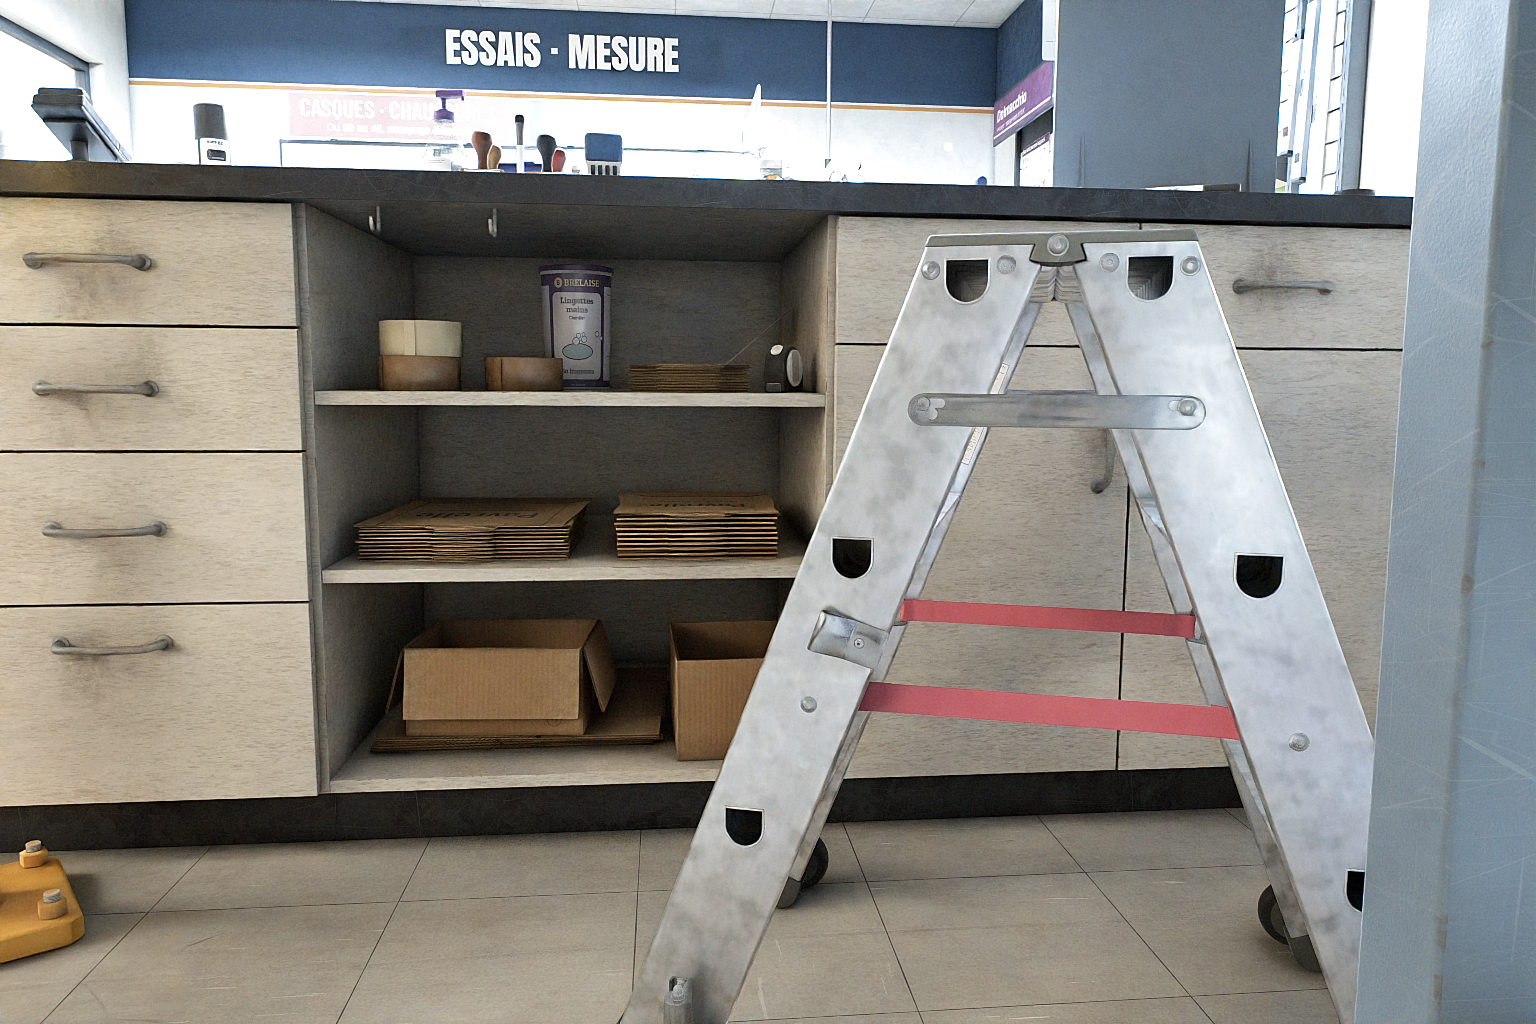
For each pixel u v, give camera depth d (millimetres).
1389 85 3296
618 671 1970
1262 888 1434
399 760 1580
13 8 5449
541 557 1574
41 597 1412
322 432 1476
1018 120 6103
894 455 881
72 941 1270
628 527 1567
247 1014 1135
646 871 1471
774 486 2138
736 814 981
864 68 7078
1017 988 1193
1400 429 278
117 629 1427
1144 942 1293
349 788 1503
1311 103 3522
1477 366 251
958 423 862
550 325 1772
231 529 1428
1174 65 1851
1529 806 263
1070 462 1538
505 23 6814
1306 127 3529
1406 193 3223
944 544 1533
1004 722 1573
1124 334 830
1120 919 1348
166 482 1412
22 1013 1134
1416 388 272
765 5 6733
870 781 1635
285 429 1420
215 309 1394
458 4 6753
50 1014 1133
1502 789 262
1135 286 1077
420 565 1513
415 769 1544
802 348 1764
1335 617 1609
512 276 2040
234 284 1393
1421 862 271
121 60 6534
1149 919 1349
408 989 1183
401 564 1520
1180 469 831
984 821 1645
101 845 1525
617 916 1347
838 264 1472
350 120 4644
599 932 1308
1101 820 1652
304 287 1421
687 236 1719
